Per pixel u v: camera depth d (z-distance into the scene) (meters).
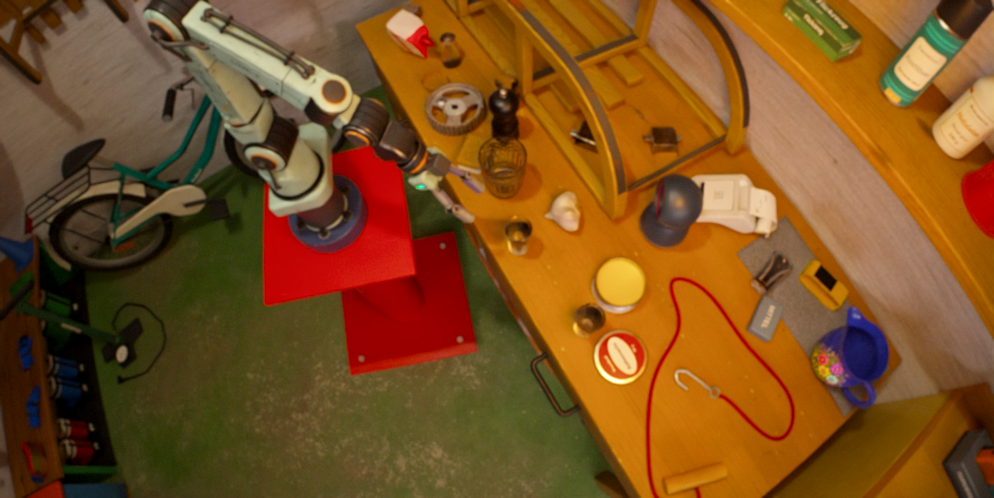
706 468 0.621
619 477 0.746
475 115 0.885
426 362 1.523
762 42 0.487
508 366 1.503
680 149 0.868
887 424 0.671
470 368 1.507
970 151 0.400
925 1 0.400
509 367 1.502
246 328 1.600
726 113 0.885
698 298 0.749
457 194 0.855
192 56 0.480
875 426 0.702
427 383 1.495
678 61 0.940
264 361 1.547
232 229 1.772
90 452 1.336
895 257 0.629
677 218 0.677
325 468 1.393
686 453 0.651
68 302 1.581
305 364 1.538
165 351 1.575
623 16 1.030
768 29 0.479
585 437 1.396
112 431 1.447
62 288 1.705
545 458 1.378
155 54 1.297
